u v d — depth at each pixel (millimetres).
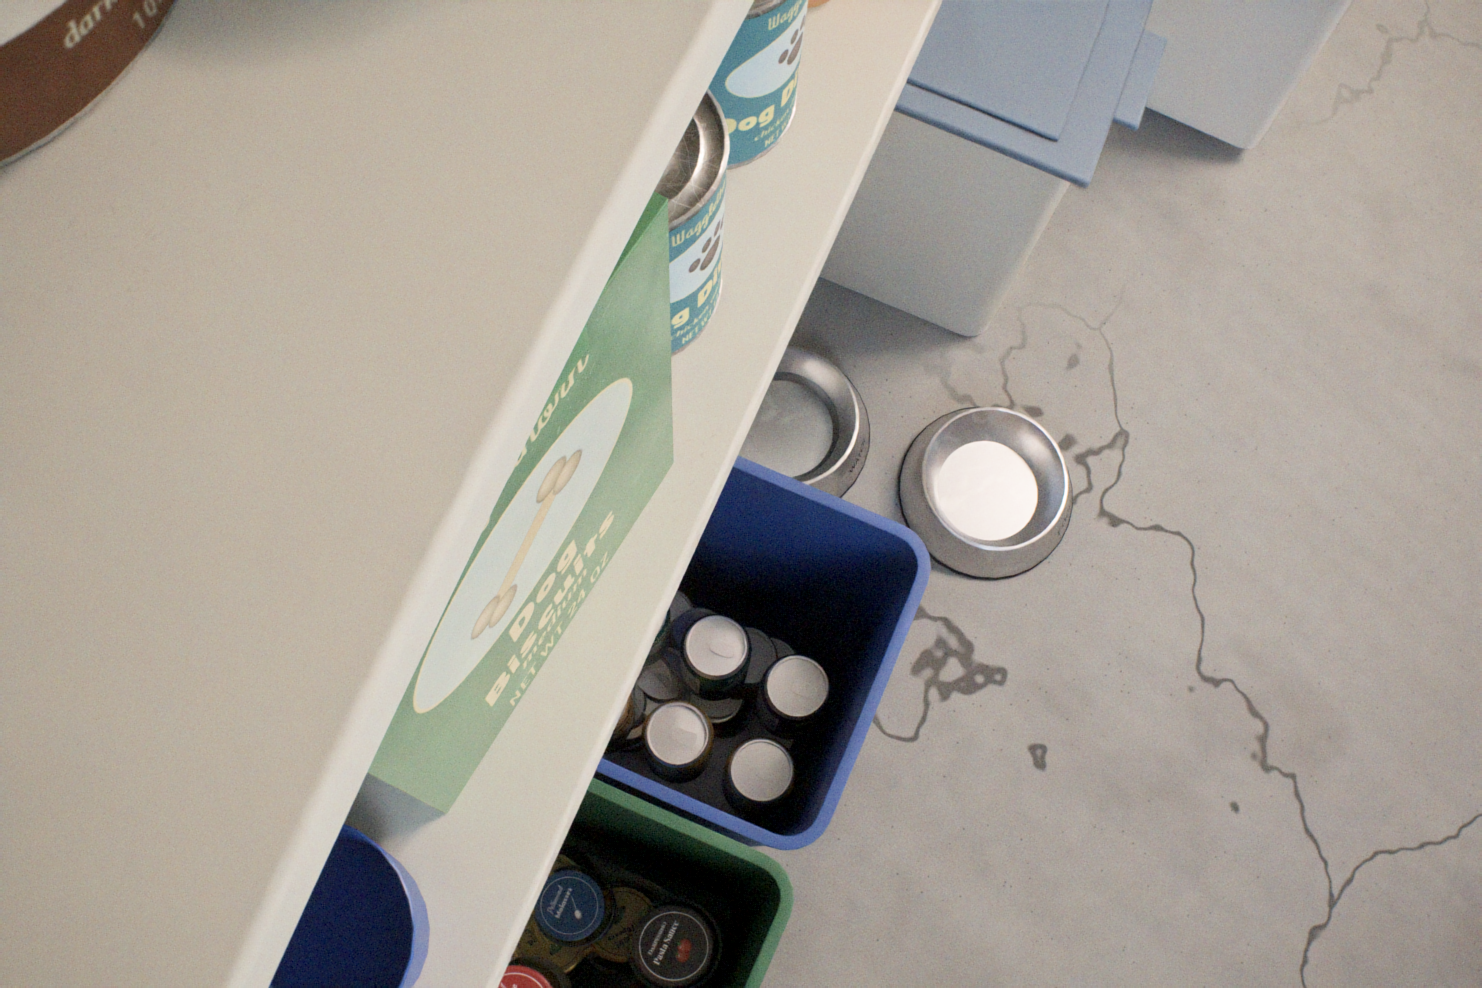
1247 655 1616
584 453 434
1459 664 1615
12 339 232
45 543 222
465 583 390
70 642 217
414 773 452
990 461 1668
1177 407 1703
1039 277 1749
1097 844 1552
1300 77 1608
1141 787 1570
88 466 226
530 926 1355
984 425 1654
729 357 589
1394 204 1797
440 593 230
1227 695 1602
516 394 231
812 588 1396
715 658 1289
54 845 208
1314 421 1702
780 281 599
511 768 540
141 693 215
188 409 229
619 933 1357
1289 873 1542
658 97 247
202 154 243
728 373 587
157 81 247
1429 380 1722
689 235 497
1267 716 1595
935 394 1702
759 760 1264
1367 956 1513
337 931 519
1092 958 1515
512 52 249
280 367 231
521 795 537
